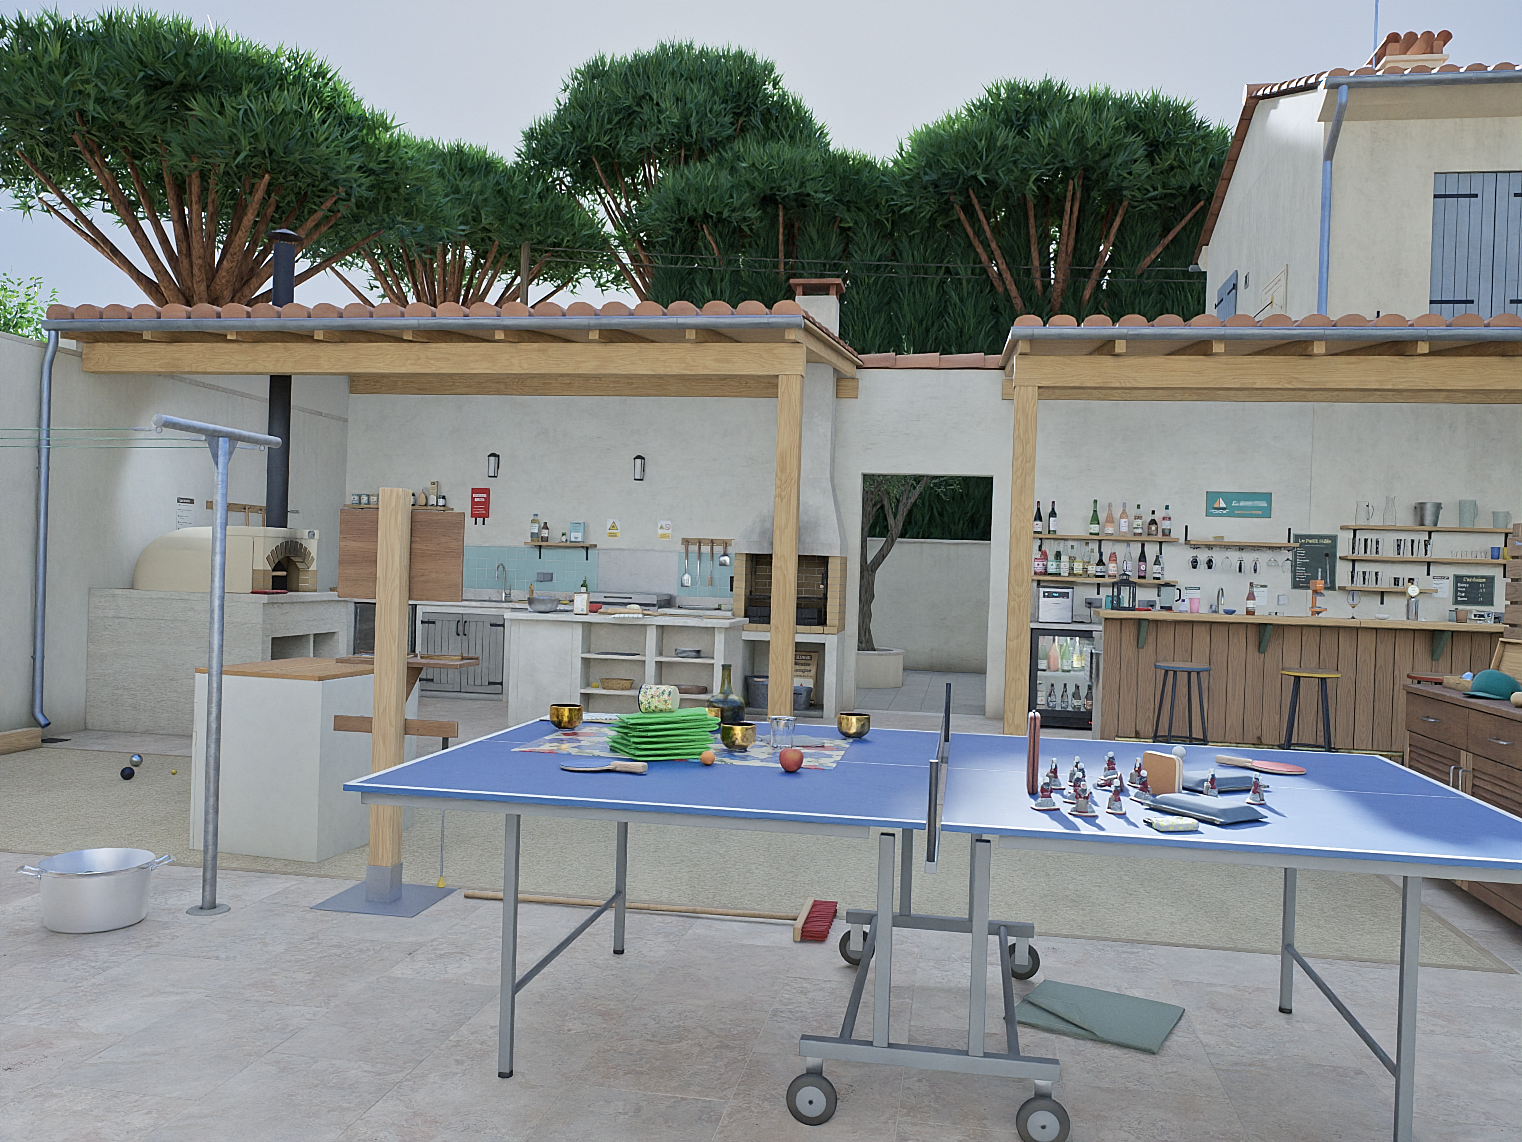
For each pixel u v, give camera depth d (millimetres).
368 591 4604
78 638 8445
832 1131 2799
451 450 11798
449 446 11801
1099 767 3446
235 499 10193
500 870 5046
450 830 5755
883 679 13460
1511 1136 2886
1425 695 5280
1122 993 3793
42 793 6304
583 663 8955
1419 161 10324
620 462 11513
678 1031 3368
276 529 8683
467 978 3738
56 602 8230
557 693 8921
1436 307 10334
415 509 11759
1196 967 4073
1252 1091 3094
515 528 11691
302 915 4332
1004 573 10918
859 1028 3433
